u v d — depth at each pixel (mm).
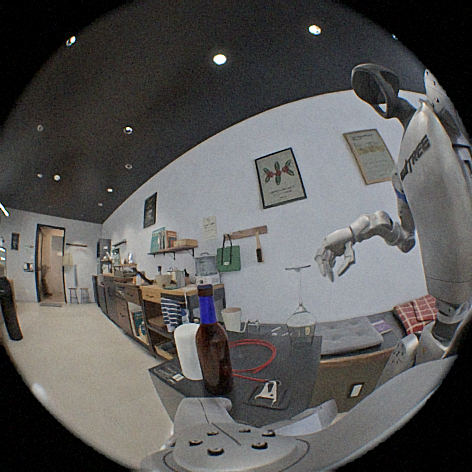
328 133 968
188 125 1393
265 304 1120
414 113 64
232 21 326
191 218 1622
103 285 2405
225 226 1386
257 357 327
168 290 1070
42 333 636
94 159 1419
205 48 566
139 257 2172
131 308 1524
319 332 686
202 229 1523
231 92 1045
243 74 852
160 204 1985
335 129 933
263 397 173
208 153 1620
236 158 1410
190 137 1582
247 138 1372
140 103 948
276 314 1064
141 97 887
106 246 2979
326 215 965
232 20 317
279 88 988
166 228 1842
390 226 250
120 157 1589
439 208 73
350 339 497
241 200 1331
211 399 79
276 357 312
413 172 118
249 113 1318
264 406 149
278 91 1025
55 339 733
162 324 1164
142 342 1404
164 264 1796
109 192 2333
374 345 385
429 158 68
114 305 1865
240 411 145
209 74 827
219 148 1543
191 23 306
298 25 287
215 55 645
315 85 881
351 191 875
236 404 164
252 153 1324
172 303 979
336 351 474
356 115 816
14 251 1017
